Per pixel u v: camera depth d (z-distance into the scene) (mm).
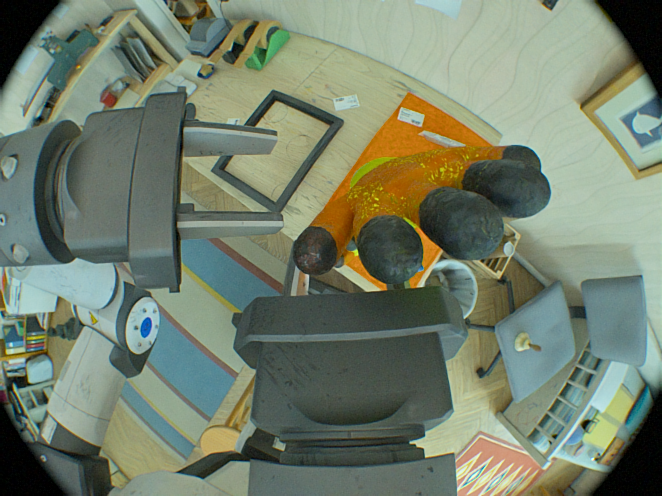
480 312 1308
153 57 1562
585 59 228
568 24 195
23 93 676
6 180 52
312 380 99
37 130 66
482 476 1151
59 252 93
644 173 255
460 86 597
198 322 1476
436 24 442
